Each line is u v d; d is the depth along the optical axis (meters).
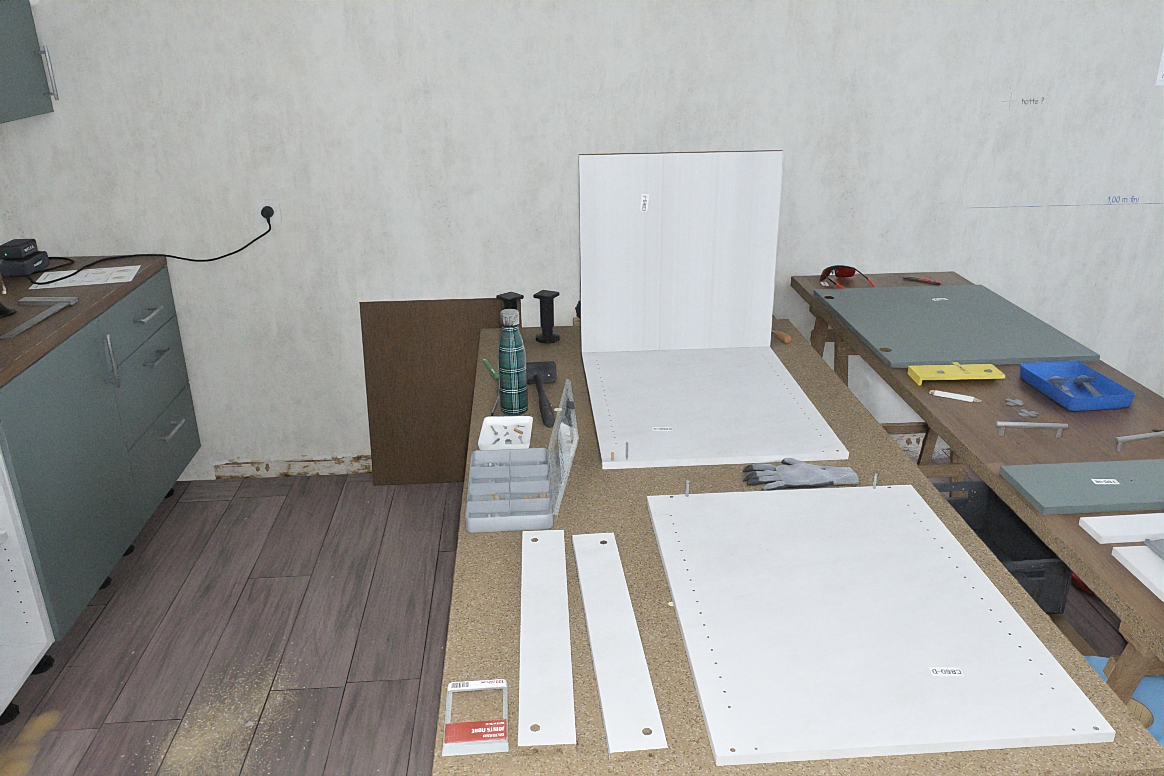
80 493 2.615
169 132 3.160
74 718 2.427
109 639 2.731
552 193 3.329
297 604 2.882
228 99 3.133
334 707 2.455
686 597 1.579
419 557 3.122
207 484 3.619
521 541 1.783
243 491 3.563
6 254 3.028
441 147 3.242
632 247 2.588
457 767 1.254
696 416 2.274
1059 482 1.901
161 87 3.104
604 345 2.694
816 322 3.244
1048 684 1.368
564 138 3.259
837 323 2.940
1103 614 2.794
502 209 3.339
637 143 3.283
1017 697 1.343
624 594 1.588
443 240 3.367
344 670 2.592
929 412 2.286
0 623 2.418
